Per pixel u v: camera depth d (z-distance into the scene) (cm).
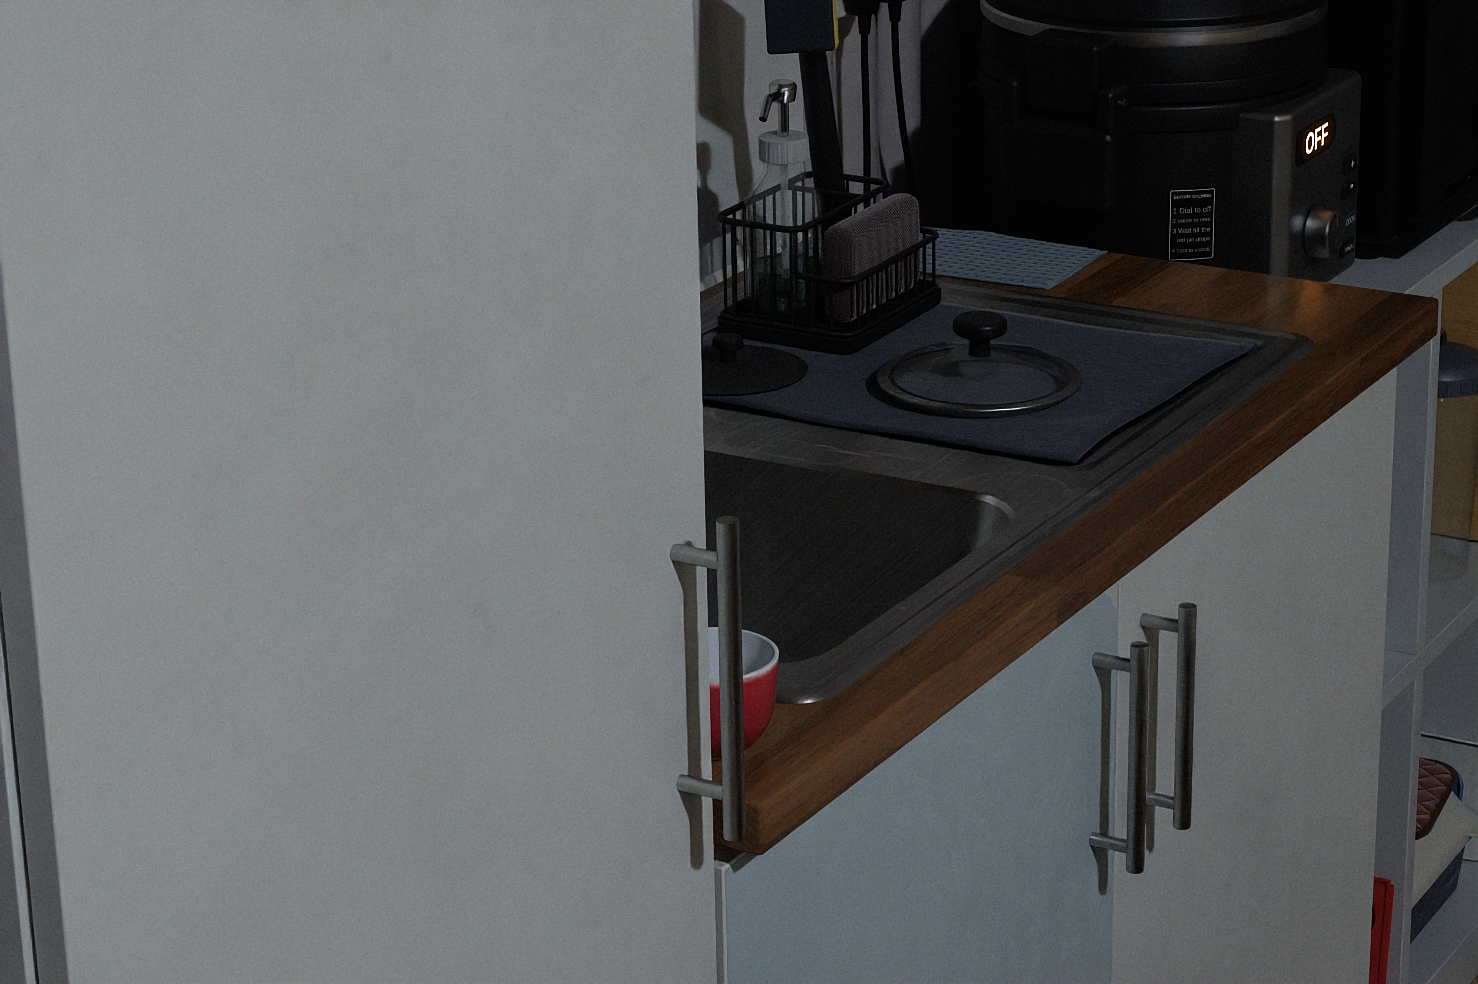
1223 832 257.0
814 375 256.7
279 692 154.8
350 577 158.1
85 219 138.8
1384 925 332.7
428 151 158.1
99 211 139.5
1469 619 338.0
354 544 158.0
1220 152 288.3
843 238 259.5
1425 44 306.7
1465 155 320.1
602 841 180.8
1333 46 309.7
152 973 150.2
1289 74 289.2
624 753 181.3
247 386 149.4
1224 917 260.0
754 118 280.9
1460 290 349.1
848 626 240.5
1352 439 267.4
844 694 203.2
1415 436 319.5
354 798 161.1
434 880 167.9
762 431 245.3
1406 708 328.3
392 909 165.2
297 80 149.1
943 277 279.3
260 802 154.9
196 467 147.3
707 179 276.2
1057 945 233.8
